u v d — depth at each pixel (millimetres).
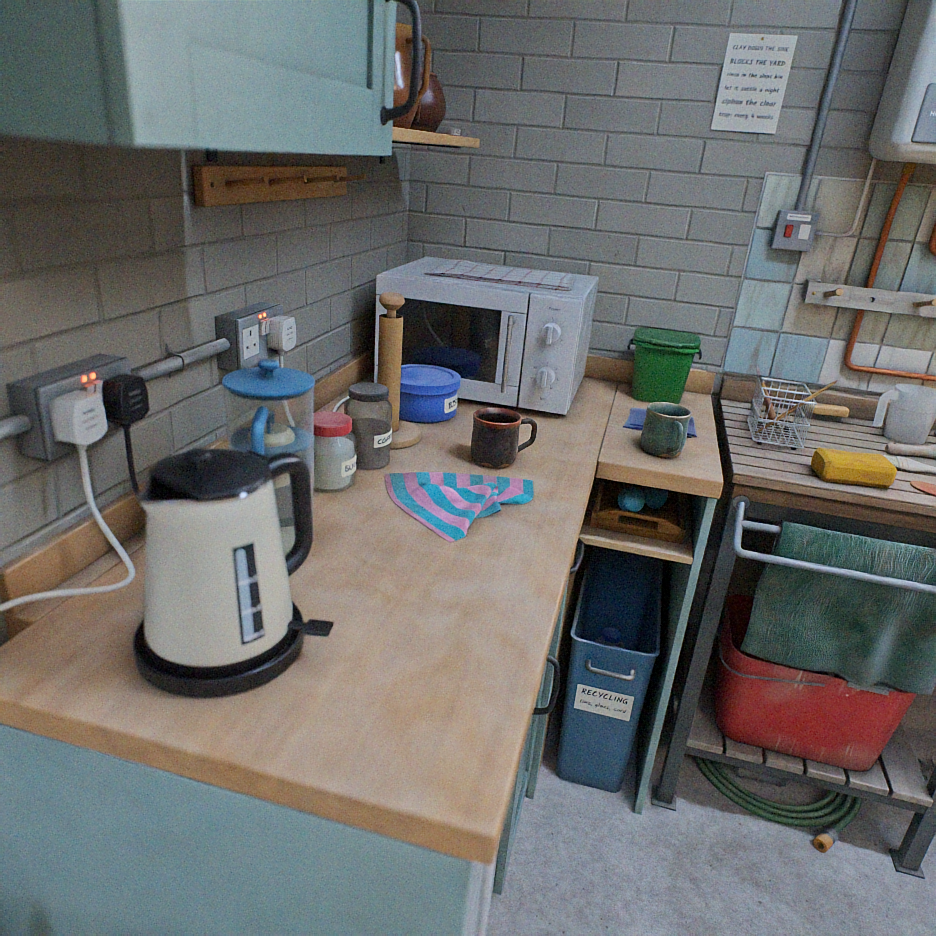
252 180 1077
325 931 733
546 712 1276
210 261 1120
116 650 804
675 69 1655
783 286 1756
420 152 1867
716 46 1619
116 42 471
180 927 797
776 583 1423
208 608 723
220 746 690
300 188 1311
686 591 1497
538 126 1772
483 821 636
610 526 1541
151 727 706
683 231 1776
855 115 1600
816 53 1577
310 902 721
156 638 747
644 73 1673
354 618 890
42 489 875
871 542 1364
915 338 1726
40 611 856
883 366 1765
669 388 1757
